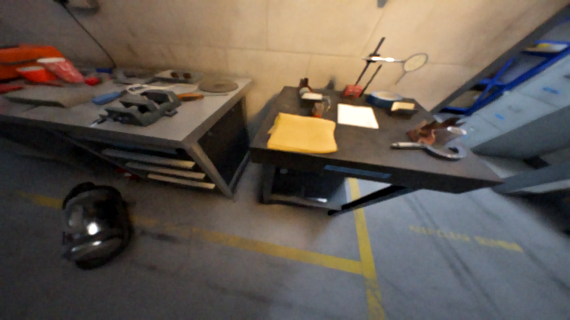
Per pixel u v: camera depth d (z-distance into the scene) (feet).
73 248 2.139
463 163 1.145
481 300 2.464
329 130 1.298
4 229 2.974
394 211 3.558
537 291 2.574
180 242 2.920
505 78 6.122
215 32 1.962
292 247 2.927
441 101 2.216
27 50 2.022
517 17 1.408
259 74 2.358
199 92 1.960
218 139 2.241
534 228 3.381
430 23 1.543
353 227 3.250
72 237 2.243
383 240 3.081
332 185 3.253
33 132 3.332
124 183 3.851
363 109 1.766
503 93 5.925
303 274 2.627
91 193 2.827
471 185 1.119
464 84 1.962
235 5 1.693
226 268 2.649
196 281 2.507
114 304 2.279
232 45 2.062
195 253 2.796
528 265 2.851
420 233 3.209
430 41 1.663
